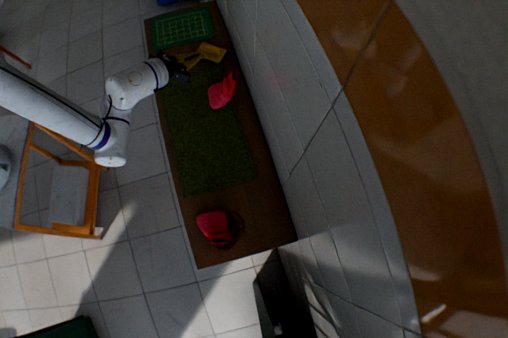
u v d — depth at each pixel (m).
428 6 0.159
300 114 0.522
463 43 0.142
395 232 0.292
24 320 1.436
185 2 2.088
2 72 0.411
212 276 1.585
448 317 0.204
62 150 1.763
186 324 1.507
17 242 1.585
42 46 2.008
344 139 0.369
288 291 1.567
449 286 0.202
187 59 0.942
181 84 0.992
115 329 1.477
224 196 0.899
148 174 1.731
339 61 0.314
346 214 0.432
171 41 1.042
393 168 0.269
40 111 0.540
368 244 0.374
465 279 0.179
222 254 0.854
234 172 0.914
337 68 0.325
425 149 0.210
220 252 0.856
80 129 0.668
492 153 0.144
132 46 1.975
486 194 0.149
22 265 1.545
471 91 0.150
